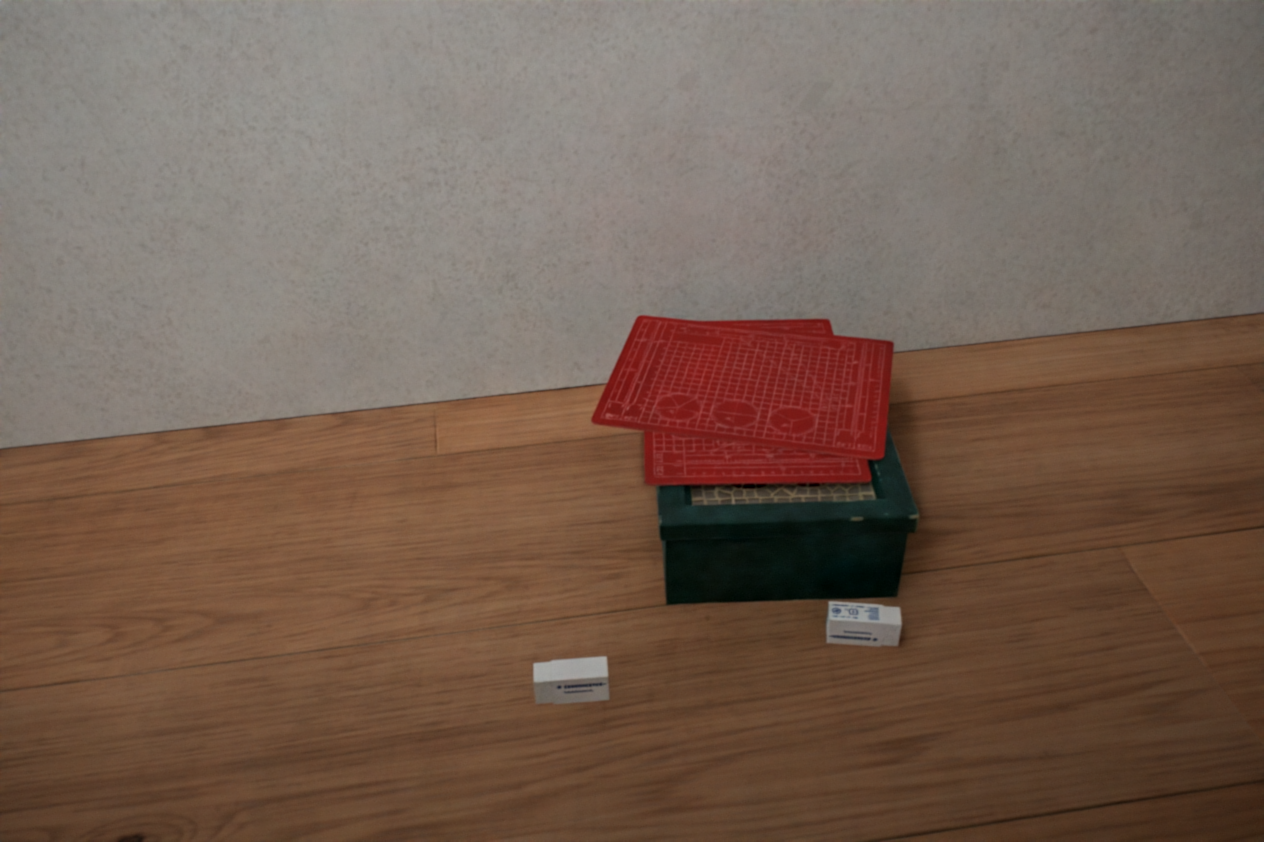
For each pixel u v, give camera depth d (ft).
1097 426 2.844
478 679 2.226
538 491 2.693
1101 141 2.848
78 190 2.523
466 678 2.229
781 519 2.226
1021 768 2.026
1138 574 2.417
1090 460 2.734
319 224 2.659
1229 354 3.093
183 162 2.521
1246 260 3.144
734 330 2.780
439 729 2.130
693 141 2.679
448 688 2.210
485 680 2.224
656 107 2.615
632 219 2.777
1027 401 2.939
